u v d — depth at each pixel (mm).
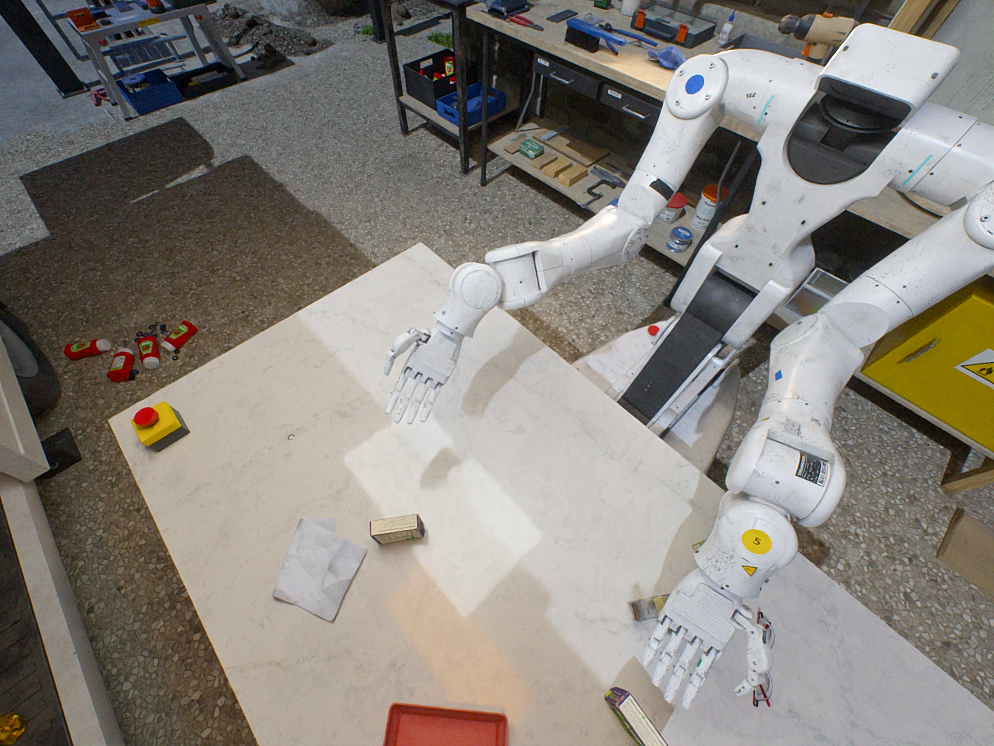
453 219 2387
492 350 1003
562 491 819
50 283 2099
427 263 1164
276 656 672
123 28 2659
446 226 2353
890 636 691
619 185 2147
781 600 719
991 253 533
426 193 2518
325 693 647
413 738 612
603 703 642
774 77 632
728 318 959
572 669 665
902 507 1517
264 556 753
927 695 649
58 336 1919
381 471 839
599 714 635
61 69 3061
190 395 932
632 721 575
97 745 851
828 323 627
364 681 655
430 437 880
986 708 641
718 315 971
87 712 879
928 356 1389
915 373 1446
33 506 1127
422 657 672
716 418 1290
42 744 851
